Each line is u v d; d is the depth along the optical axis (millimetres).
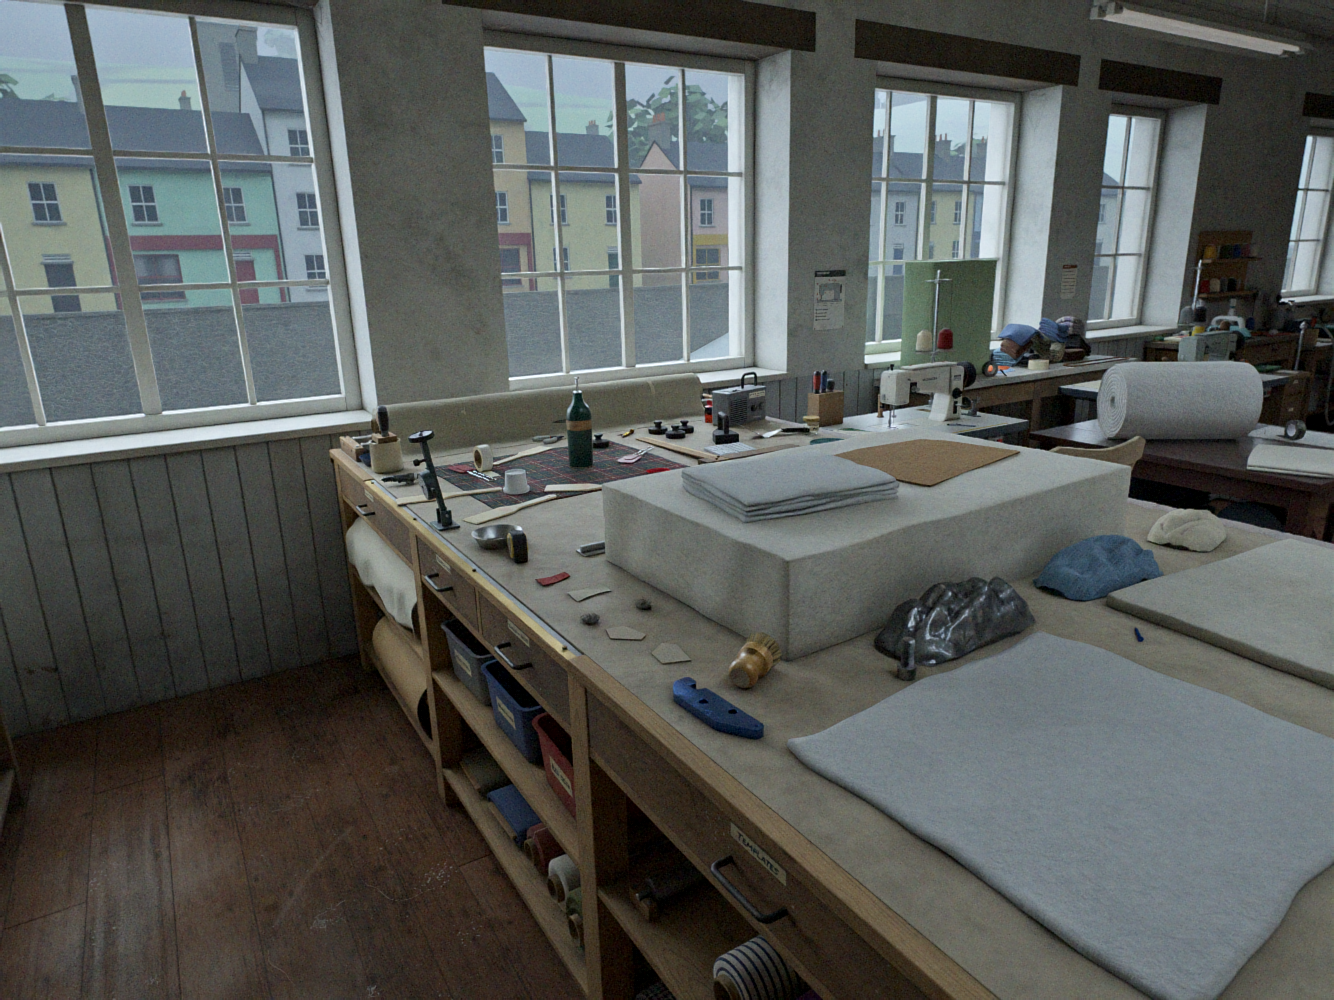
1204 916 839
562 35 3590
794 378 4384
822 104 4096
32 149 2818
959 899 882
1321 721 1192
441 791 2498
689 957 1371
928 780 1065
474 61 3214
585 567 1863
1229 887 876
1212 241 6135
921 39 4329
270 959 1950
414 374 3355
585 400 3390
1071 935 816
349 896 2139
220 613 3173
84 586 2922
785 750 1156
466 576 1871
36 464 2754
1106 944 808
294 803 2515
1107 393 3660
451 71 3179
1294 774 1058
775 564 1389
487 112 3280
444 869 2225
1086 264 5451
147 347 3110
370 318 3221
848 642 1472
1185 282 6100
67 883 2209
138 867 2262
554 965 1913
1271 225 6554
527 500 2392
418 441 2074
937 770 1086
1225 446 3473
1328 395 6467
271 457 3147
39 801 2556
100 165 2921
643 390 3527
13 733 2908
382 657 2893
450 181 3264
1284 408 5012
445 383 3428
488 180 3340
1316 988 766
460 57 3184
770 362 4442
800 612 1393
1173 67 5474
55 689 2945
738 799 1054
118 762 2749
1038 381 4814
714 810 1112
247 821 2439
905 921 856
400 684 2688
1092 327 6082
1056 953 812
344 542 3361
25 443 2966
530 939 1988
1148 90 5391
